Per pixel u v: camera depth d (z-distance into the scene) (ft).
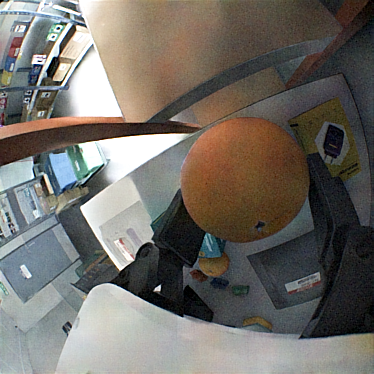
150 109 0.587
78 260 10.178
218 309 1.311
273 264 0.762
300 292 0.729
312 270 0.652
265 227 0.183
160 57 0.485
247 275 1.015
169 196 1.023
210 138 0.178
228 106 1.528
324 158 0.488
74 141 0.389
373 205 0.469
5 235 4.959
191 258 0.267
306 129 0.486
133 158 4.693
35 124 0.286
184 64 0.469
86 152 4.151
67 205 5.942
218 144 0.165
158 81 0.529
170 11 0.373
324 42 0.237
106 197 1.298
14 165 7.087
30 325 3.948
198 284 1.250
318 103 0.505
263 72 1.232
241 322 1.286
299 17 0.212
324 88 0.456
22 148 0.221
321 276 0.635
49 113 5.375
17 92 3.254
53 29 1.661
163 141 4.112
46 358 1.899
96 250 8.179
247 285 1.051
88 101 4.648
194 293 1.283
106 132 0.478
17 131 0.231
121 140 4.640
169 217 0.255
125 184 1.144
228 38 0.372
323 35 0.207
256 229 0.188
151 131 0.758
